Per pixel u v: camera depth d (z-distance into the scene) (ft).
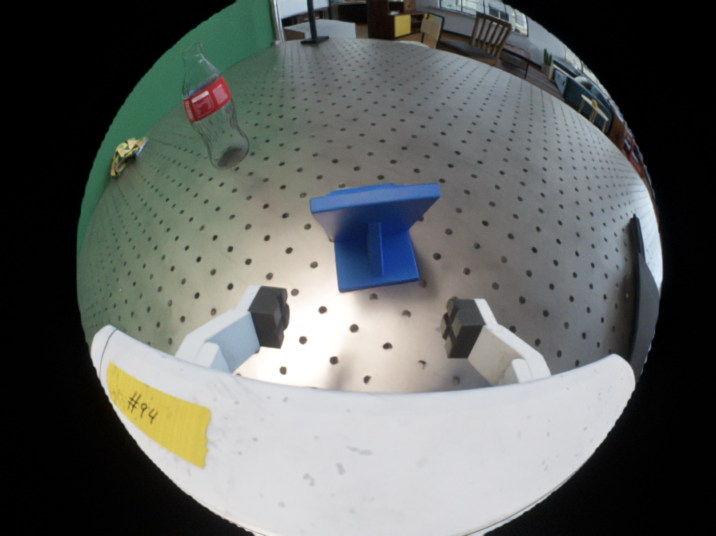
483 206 0.698
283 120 0.946
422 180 0.746
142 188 0.865
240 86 1.245
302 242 0.663
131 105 0.806
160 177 0.874
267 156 0.835
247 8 1.058
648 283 0.448
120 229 0.759
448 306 0.317
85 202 0.709
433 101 0.978
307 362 0.528
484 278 0.600
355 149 0.821
